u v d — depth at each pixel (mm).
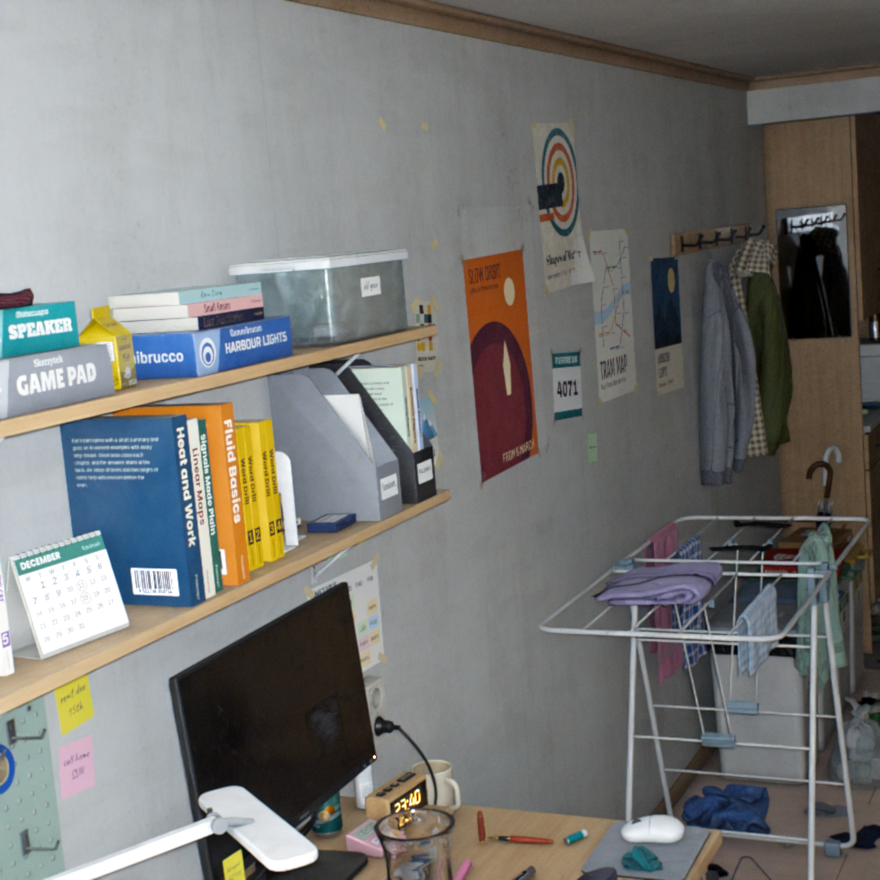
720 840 2690
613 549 4201
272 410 2531
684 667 4253
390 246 2976
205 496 2045
